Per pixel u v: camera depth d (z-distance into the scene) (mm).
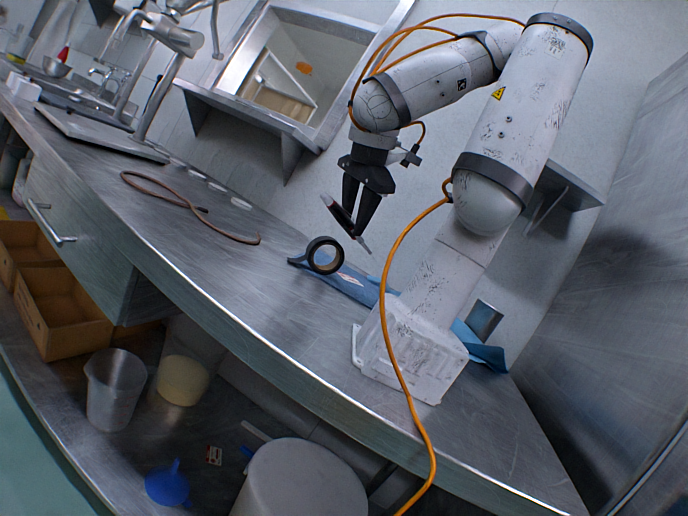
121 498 487
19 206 1178
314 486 553
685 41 660
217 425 869
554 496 255
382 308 306
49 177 453
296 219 1047
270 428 986
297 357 310
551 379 599
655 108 617
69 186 401
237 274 426
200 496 611
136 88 1261
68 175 403
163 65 1213
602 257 646
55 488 522
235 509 528
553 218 842
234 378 1127
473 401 427
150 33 672
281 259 616
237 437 869
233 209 805
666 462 228
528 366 739
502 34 351
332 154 1013
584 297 647
